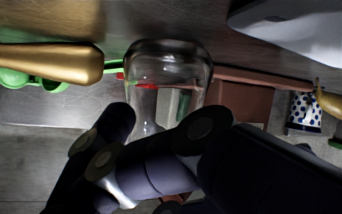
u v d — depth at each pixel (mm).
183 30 119
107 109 129
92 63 188
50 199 87
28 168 542
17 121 495
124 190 81
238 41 128
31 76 398
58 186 91
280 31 85
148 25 116
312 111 491
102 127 118
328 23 67
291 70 220
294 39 93
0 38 209
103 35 156
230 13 78
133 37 154
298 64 177
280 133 765
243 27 87
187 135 72
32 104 503
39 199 559
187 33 125
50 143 554
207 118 72
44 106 513
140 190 78
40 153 548
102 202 84
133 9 91
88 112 549
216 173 57
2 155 517
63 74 186
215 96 294
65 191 87
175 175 71
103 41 183
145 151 78
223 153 58
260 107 308
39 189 556
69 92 528
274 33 89
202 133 68
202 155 63
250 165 50
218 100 288
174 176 71
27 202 549
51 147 556
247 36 114
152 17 101
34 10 102
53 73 185
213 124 69
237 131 62
